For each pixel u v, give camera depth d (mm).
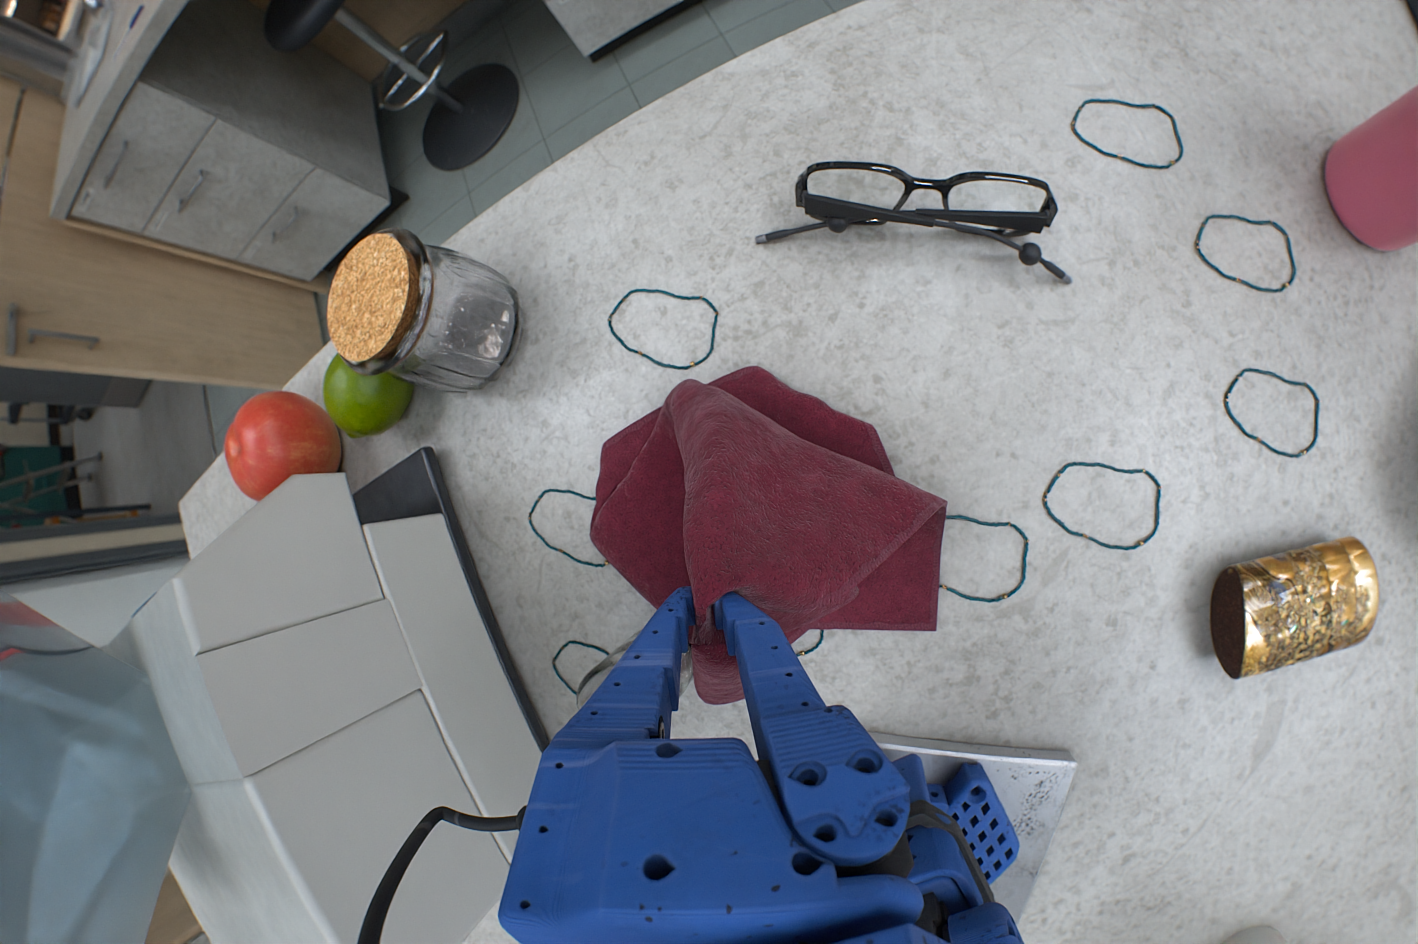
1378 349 160
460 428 292
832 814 66
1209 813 190
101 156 648
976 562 223
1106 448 206
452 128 1331
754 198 242
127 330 871
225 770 127
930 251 223
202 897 155
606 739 89
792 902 54
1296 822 174
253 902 135
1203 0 171
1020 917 207
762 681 108
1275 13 159
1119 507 205
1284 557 168
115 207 768
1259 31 164
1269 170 172
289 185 1057
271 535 172
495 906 311
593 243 266
